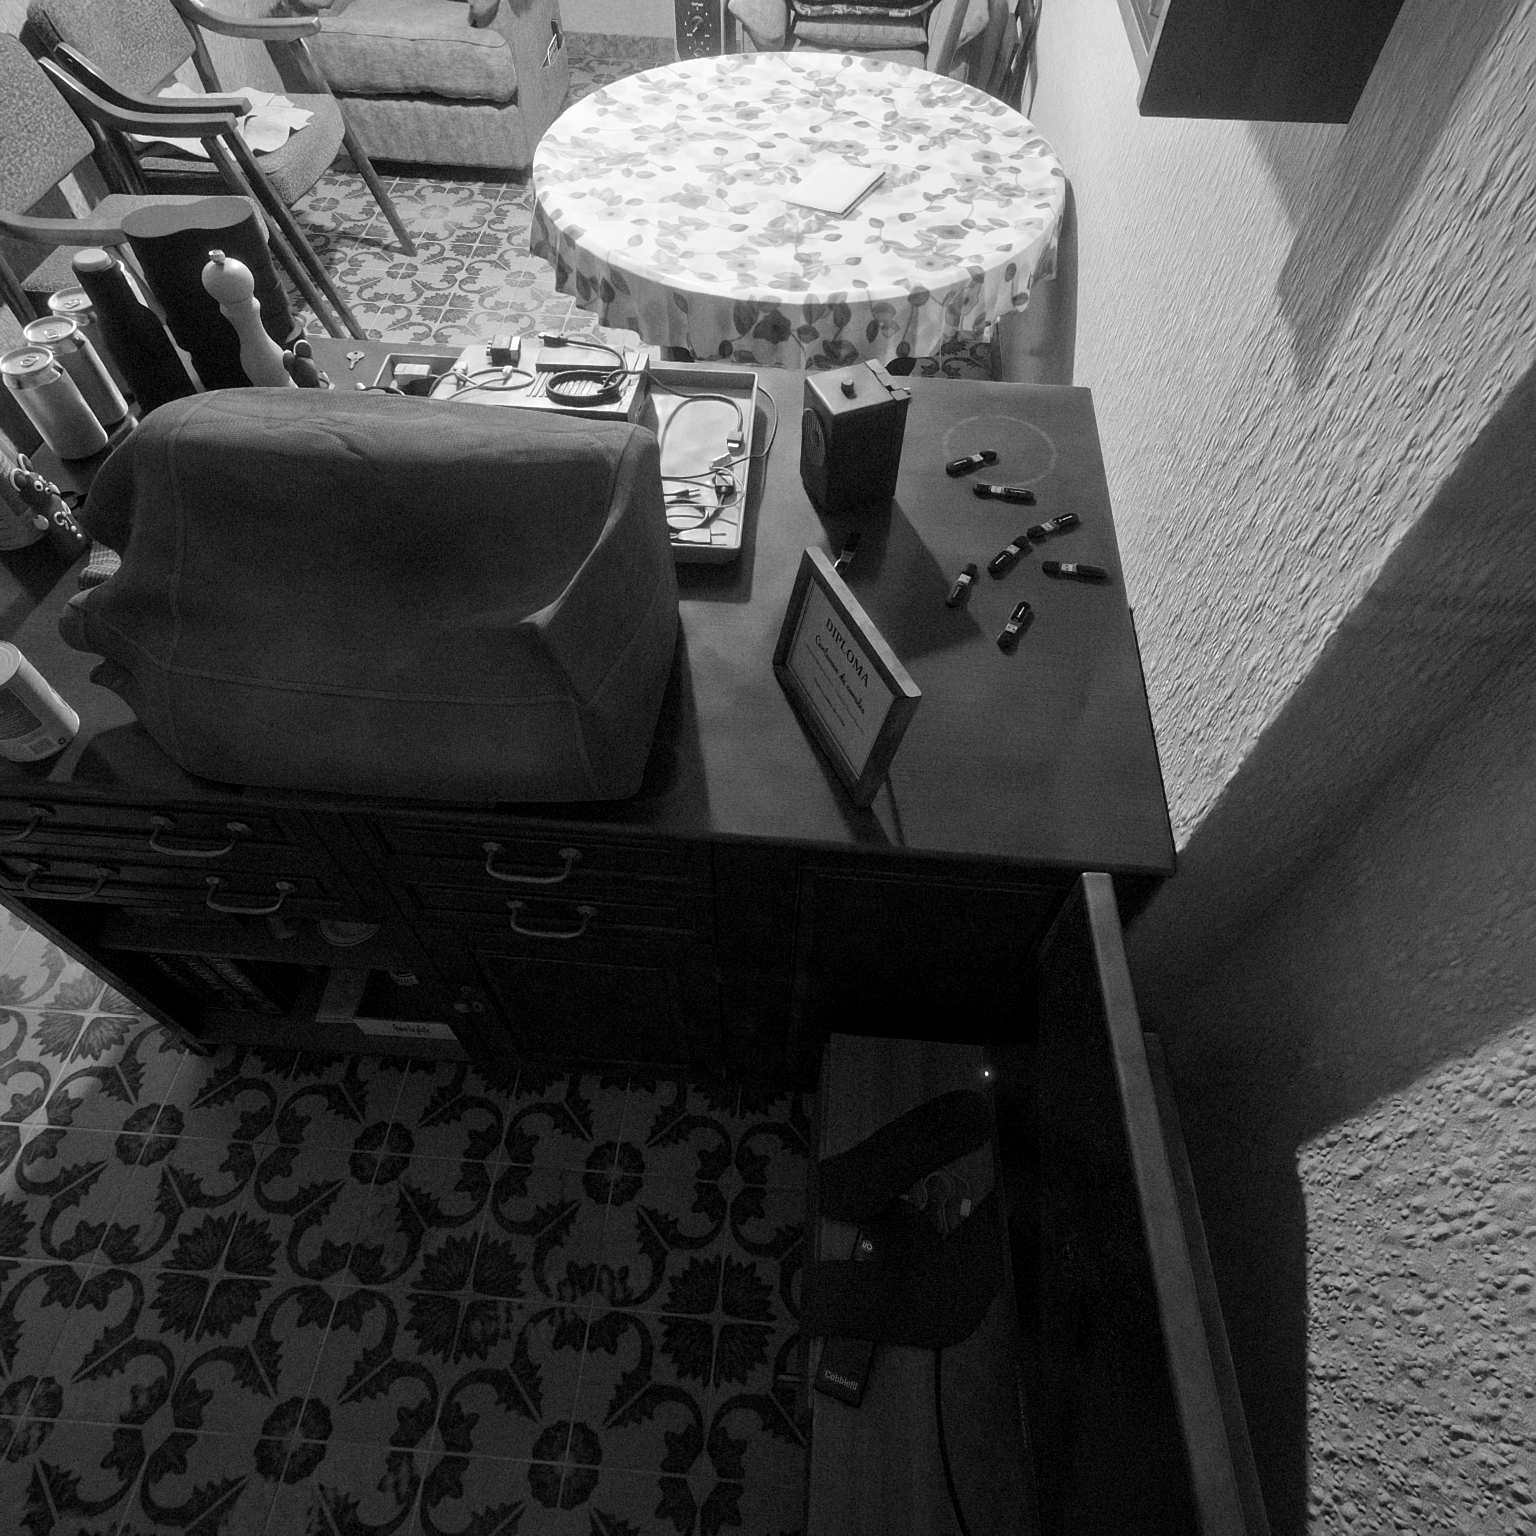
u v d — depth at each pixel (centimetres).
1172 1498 63.1
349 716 93.1
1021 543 123.2
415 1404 148.4
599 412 121.4
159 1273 158.1
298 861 114.4
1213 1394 63.0
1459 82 64.3
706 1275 158.8
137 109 257.3
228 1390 149.2
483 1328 154.1
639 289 192.8
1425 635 71.5
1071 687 110.7
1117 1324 73.1
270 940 145.6
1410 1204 78.5
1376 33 81.7
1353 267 75.0
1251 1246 103.3
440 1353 152.2
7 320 253.7
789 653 108.5
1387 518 67.6
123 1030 180.6
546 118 377.2
